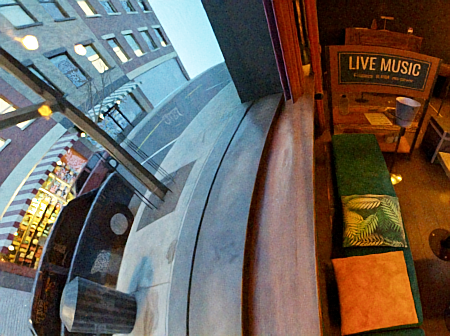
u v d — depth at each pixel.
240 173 0.365
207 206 0.349
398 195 1.544
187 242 0.332
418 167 1.626
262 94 0.467
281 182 0.382
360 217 0.868
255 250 0.349
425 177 1.597
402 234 0.889
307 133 0.422
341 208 1.004
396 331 0.888
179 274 0.318
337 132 1.754
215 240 0.330
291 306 0.328
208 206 0.349
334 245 1.042
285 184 0.380
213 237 0.331
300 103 0.475
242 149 0.387
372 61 0.591
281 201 0.370
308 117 0.445
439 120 1.243
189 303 0.306
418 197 1.542
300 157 0.399
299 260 0.343
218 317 0.300
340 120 1.199
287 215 0.363
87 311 0.664
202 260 0.322
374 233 0.869
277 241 0.352
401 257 0.881
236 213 0.340
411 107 0.779
